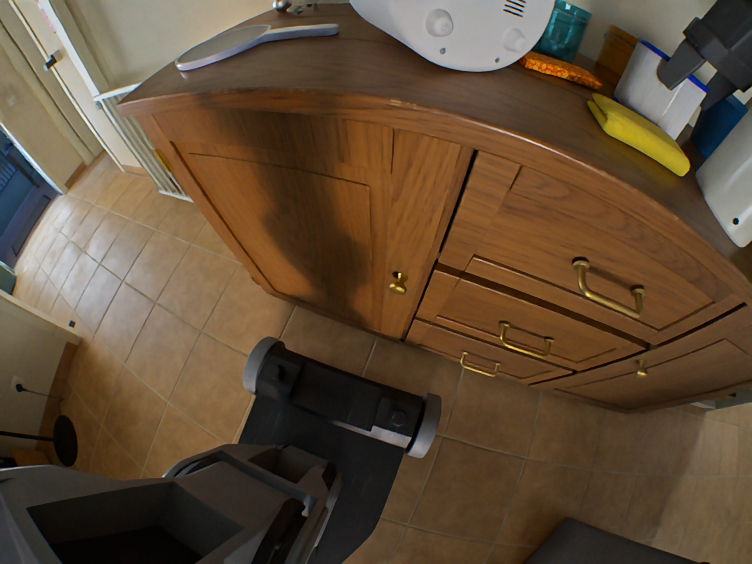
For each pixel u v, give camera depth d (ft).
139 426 2.696
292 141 0.890
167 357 3.124
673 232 0.474
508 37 0.550
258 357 2.484
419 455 2.207
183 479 0.647
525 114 0.575
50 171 4.375
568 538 1.702
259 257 2.124
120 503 0.377
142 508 0.452
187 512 0.550
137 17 1.454
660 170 0.519
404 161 0.807
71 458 2.272
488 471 2.476
